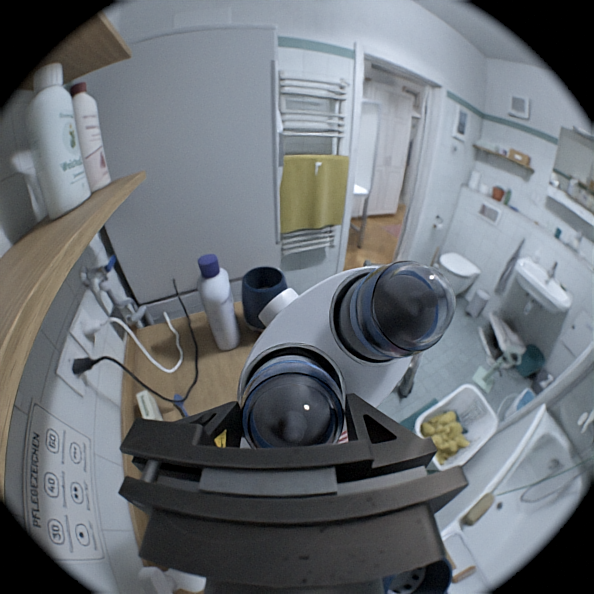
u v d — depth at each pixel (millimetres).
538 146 909
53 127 130
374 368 181
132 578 129
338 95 958
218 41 306
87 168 267
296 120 964
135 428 67
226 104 444
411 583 153
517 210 1344
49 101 100
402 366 181
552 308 977
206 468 57
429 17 557
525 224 1282
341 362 181
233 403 112
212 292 514
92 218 173
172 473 62
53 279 106
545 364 1273
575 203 740
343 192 1340
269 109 492
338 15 588
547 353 1253
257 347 183
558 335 1130
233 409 106
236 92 429
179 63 316
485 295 1813
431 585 121
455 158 1557
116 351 518
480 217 1734
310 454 59
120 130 371
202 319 739
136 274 650
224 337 606
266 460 58
